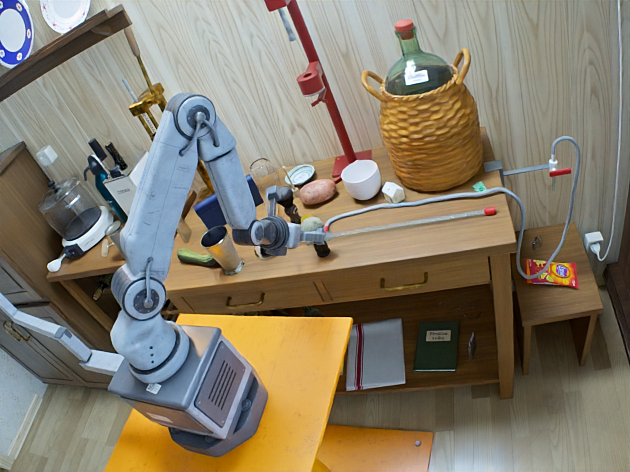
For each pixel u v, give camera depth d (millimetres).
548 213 1465
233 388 795
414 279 1094
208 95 1336
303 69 1239
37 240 1580
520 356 1571
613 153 1253
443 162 1056
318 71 1063
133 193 1366
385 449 1505
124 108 1402
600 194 1371
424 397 1620
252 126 1397
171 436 828
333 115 1238
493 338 1531
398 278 1099
